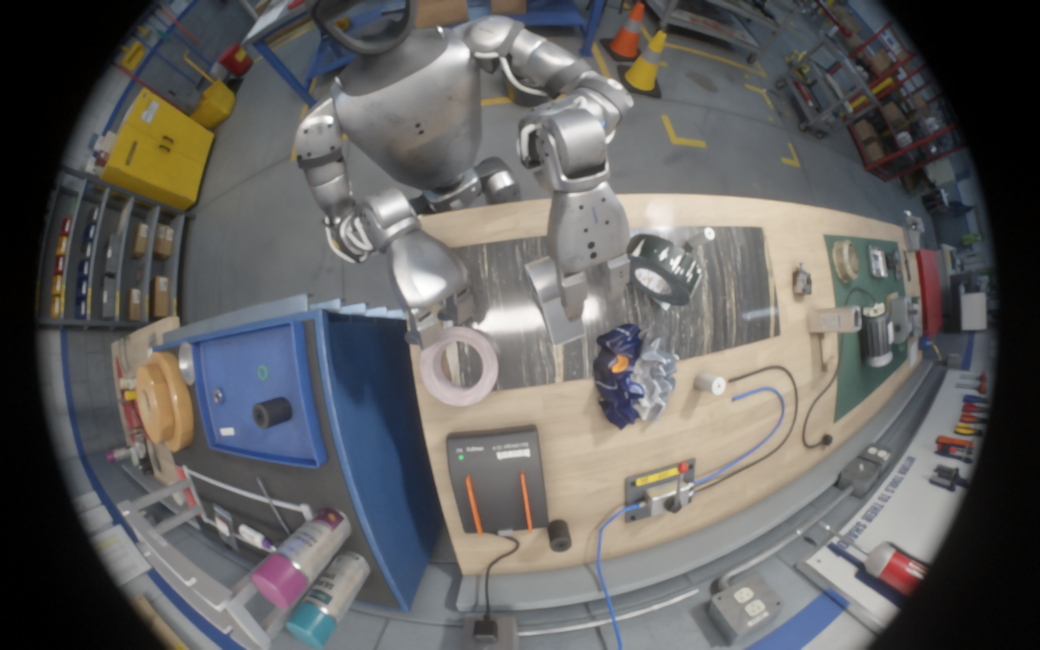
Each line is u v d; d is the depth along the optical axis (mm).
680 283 355
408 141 355
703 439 470
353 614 326
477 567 460
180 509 382
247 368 361
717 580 326
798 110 1448
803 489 409
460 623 348
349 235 332
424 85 286
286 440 357
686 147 1414
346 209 408
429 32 256
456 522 465
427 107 316
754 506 452
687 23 1221
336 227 383
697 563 371
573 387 474
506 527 416
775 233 484
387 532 409
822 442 450
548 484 468
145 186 779
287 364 362
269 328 360
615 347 467
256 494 350
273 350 363
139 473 405
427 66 268
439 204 632
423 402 473
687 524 462
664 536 462
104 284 508
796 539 309
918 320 463
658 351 446
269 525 352
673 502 404
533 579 435
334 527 318
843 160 1435
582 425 472
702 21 1223
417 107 309
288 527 353
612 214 259
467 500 418
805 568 215
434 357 428
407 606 355
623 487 467
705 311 475
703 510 463
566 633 308
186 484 326
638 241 386
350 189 389
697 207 485
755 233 481
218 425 357
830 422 467
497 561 455
